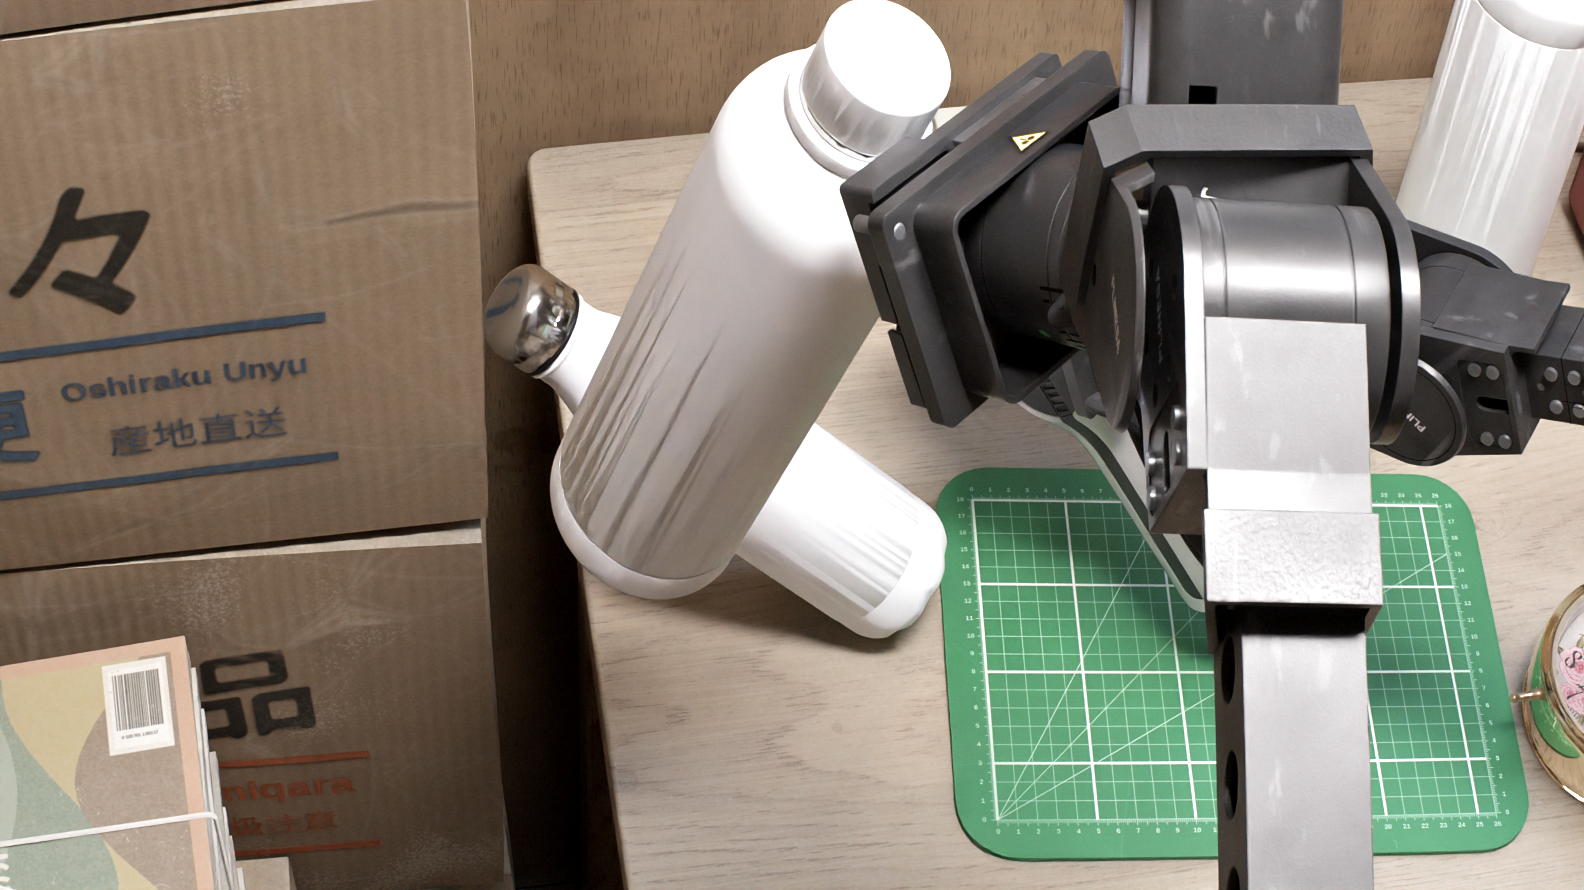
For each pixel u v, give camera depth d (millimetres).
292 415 1094
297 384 1080
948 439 1376
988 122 804
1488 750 1275
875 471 1255
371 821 1335
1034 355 806
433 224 1028
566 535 1044
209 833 1117
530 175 1470
